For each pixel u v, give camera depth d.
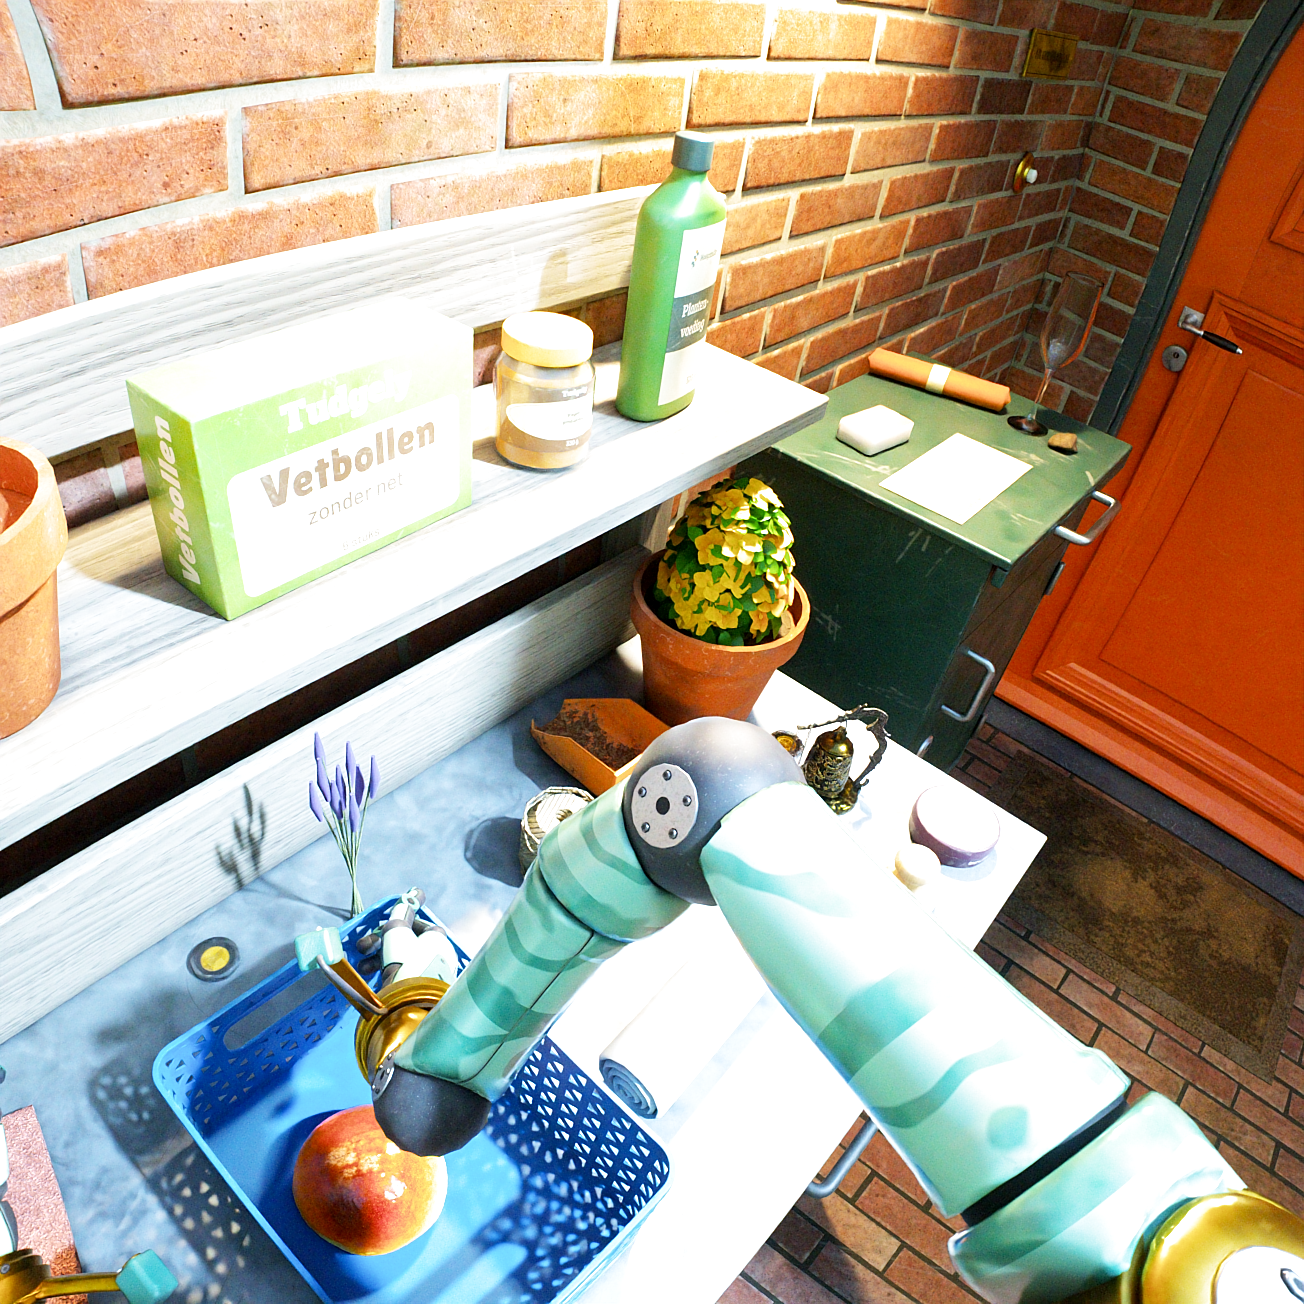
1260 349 1.692
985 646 1.295
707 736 0.344
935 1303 1.322
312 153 0.570
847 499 1.128
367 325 0.547
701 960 0.710
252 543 0.507
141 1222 0.558
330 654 0.522
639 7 0.702
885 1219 1.423
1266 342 1.664
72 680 0.472
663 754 0.345
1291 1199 1.487
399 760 0.845
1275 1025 1.746
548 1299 0.561
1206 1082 1.649
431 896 0.784
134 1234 0.551
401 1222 0.551
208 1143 0.603
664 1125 0.665
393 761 0.838
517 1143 0.637
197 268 0.552
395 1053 0.431
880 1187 1.464
